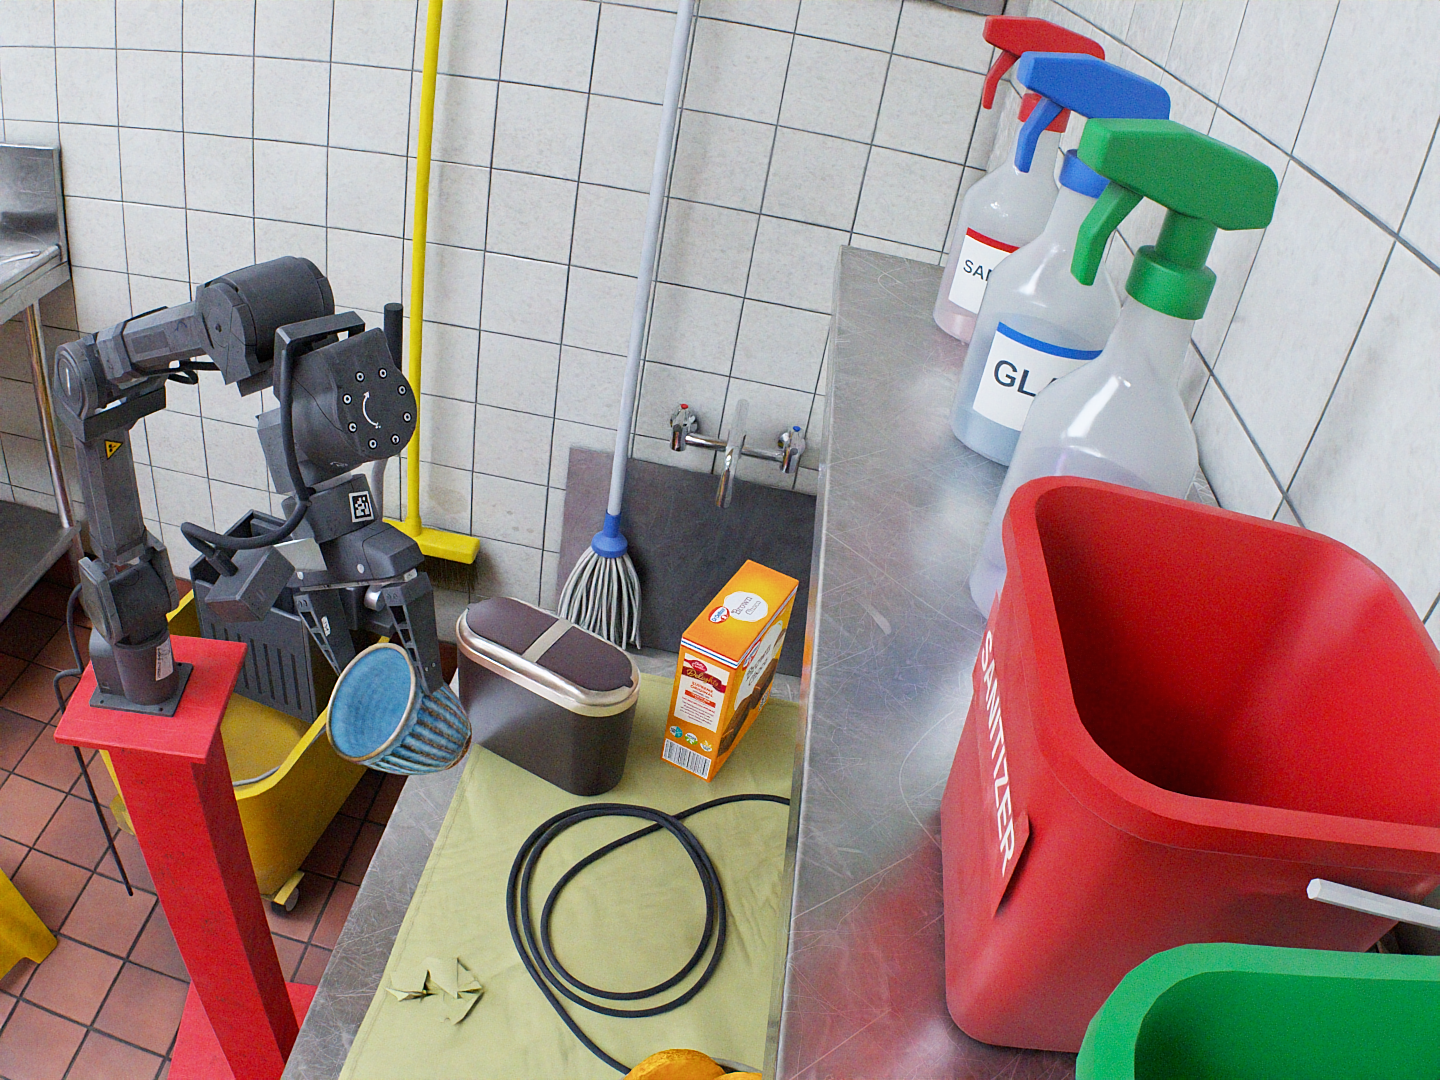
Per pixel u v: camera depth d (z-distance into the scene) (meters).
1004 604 0.343
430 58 1.574
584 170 1.722
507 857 0.990
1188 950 0.197
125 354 0.711
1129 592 0.368
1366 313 0.474
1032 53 0.549
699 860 1.019
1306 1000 0.197
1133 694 0.389
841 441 0.646
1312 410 0.516
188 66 1.666
